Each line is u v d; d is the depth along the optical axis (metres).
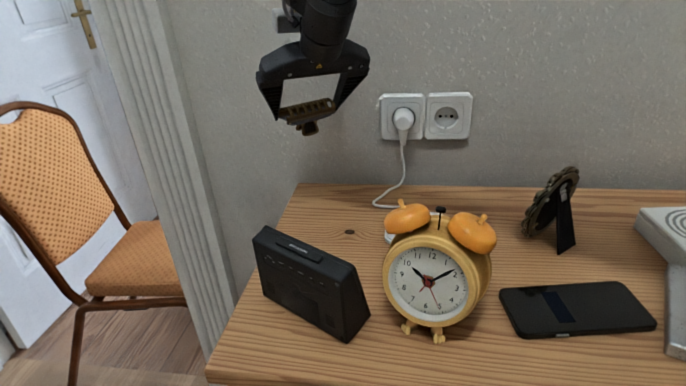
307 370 0.429
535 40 0.635
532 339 0.447
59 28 1.694
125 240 1.393
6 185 1.088
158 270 1.231
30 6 1.562
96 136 1.904
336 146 0.770
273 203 0.853
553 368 0.415
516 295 0.491
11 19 1.482
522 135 0.710
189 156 0.791
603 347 0.433
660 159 0.696
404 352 0.442
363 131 0.748
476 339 0.451
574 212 0.650
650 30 0.607
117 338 1.601
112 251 1.350
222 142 0.800
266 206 0.859
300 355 0.446
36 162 1.180
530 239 0.597
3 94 1.458
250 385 0.436
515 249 0.580
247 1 0.668
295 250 0.449
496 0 0.616
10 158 1.109
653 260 0.544
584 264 0.545
